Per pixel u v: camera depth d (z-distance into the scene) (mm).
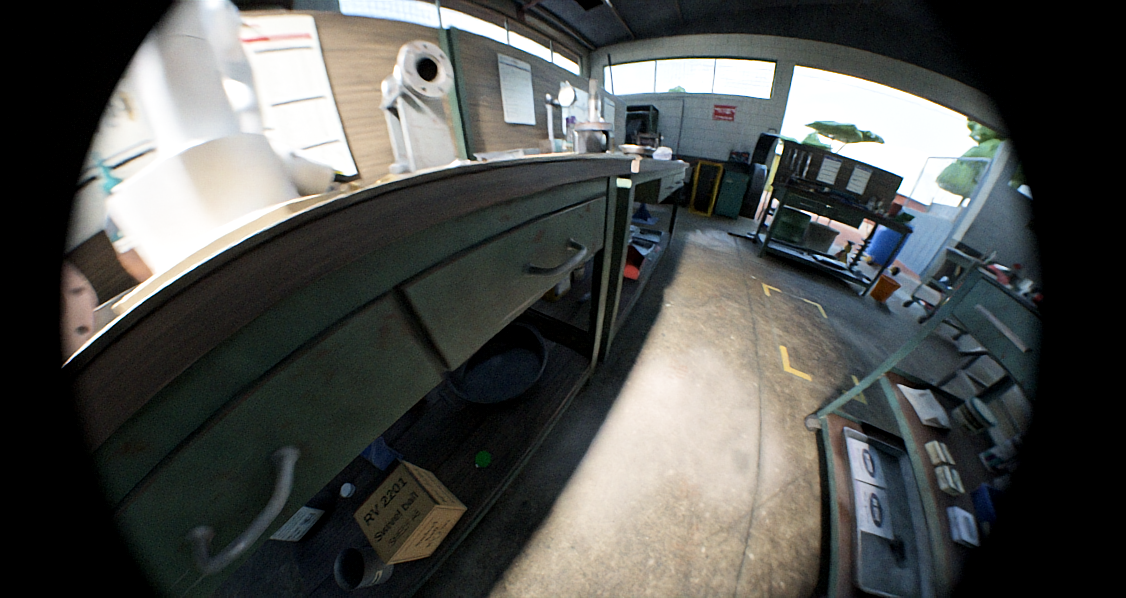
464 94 574
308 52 186
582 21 2117
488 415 695
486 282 232
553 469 675
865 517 220
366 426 155
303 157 173
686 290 1477
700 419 756
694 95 2688
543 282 329
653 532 483
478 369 848
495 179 165
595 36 2555
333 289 115
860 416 550
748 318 1194
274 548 306
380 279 142
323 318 113
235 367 68
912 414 204
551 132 541
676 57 2422
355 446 148
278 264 68
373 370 151
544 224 279
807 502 407
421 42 225
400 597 270
